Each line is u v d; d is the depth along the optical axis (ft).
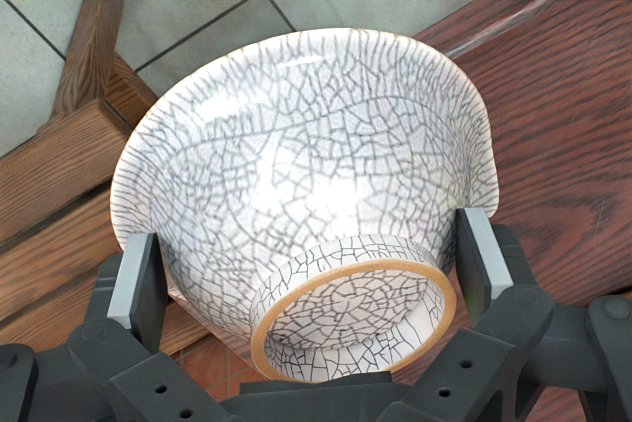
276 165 0.674
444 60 0.746
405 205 0.695
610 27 1.258
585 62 1.293
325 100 0.691
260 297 0.688
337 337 0.780
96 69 3.327
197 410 0.519
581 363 0.609
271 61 0.690
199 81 0.691
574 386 0.622
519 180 1.428
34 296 3.216
